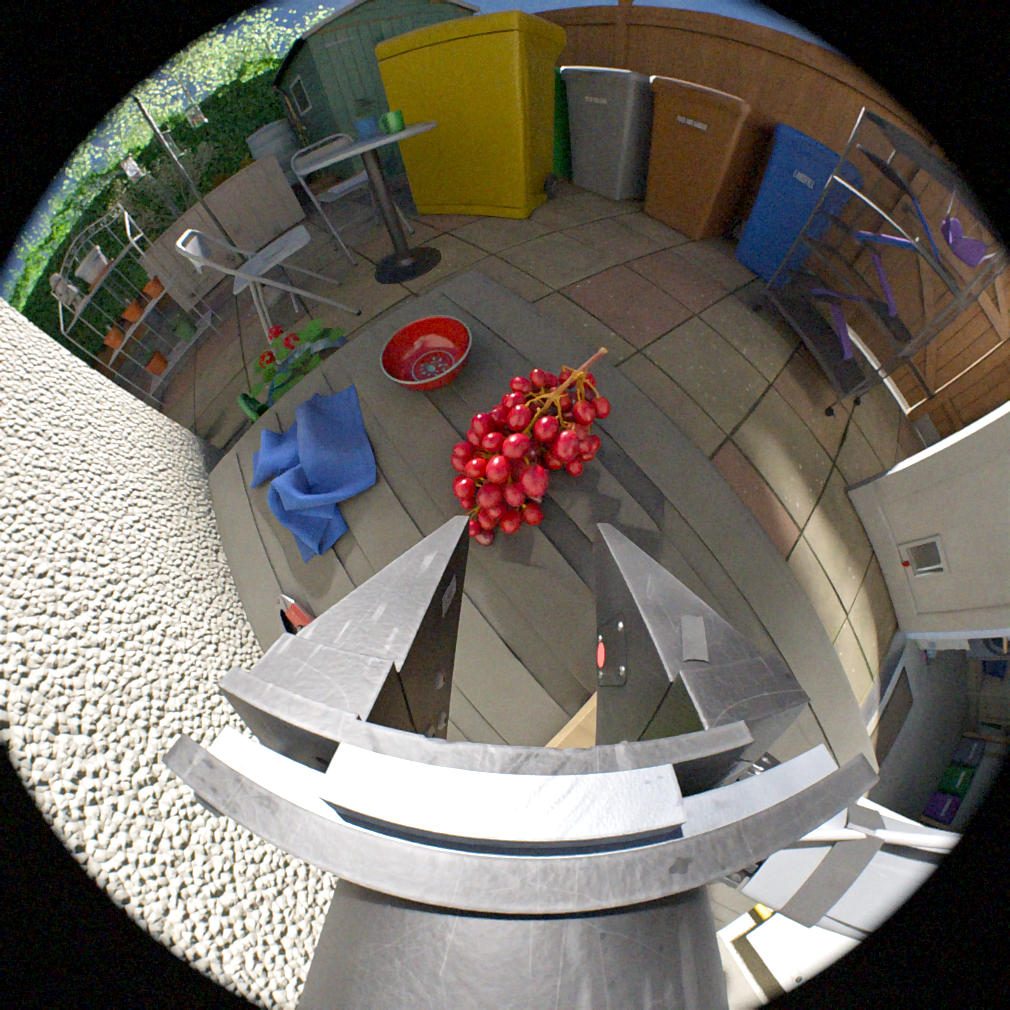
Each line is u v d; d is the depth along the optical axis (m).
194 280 1.401
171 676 0.140
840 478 0.813
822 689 0.198
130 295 1.410
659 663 0.050
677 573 0.255
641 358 0.984
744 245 1.059
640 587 0.074
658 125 0.672
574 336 0.336
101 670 0.069
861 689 0.562
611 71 0.447
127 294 1.429
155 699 0.108
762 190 0.676
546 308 1.072
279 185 1.284
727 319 1.042
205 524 0.308
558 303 1.078
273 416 0.334
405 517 0.284
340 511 0.293
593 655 0.241
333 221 1.620
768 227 0.835
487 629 0.253
